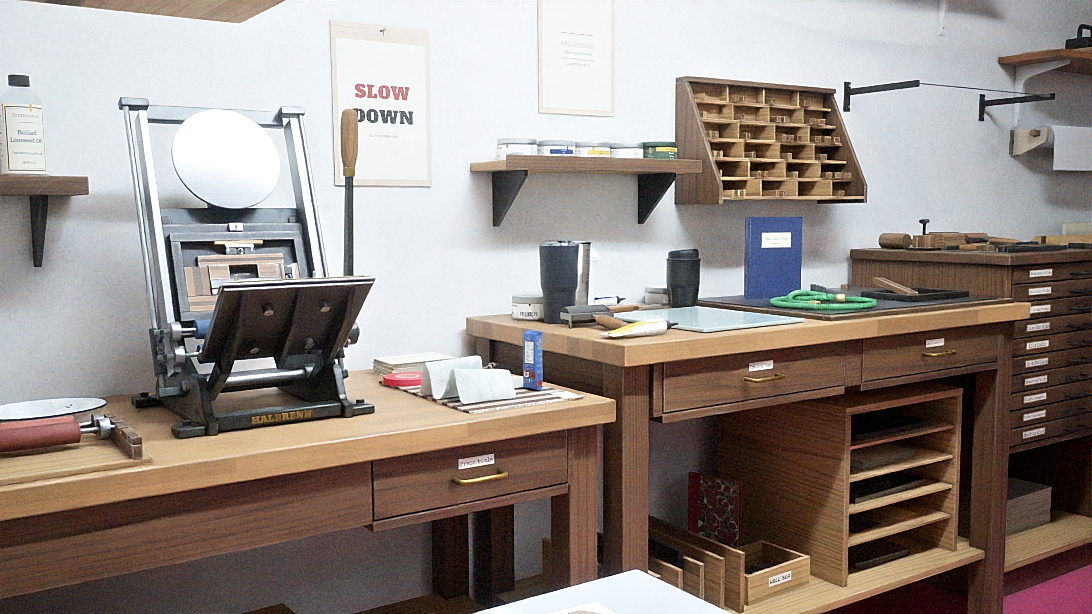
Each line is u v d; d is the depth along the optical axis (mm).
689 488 2611
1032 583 2905
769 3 2812
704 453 2817
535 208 2425
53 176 1677
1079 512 3221
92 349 1889
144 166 1706
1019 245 2784
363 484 1568
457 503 1668
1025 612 2725
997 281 2680
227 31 1980
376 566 2263
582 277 2239
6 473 1306
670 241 2679
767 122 2759
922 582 2938
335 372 1703
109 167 1879
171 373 1642
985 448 2604
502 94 2346
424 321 2280
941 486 2592
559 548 1856
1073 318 2856
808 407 2426
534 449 1747
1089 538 3019
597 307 2125
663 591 810
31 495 1287
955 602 2791
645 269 2638
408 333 2259
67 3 514
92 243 1874
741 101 2715
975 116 3401
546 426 1736
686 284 2422
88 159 1858
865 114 3083
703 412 1971
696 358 1926
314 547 2175
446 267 2300
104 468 1350
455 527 2261
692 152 2602
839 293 2711
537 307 2231
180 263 1688
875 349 2255
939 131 3297
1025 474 3363
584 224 2513
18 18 1777
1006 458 2614
